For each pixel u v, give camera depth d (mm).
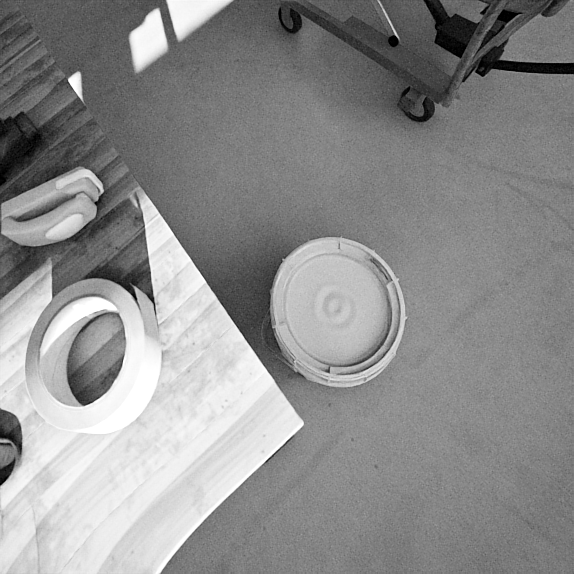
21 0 2491
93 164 474
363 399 999
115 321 369
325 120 1462
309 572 872
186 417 314
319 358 861
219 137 1544
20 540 300
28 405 348
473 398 945
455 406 944
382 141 1361
